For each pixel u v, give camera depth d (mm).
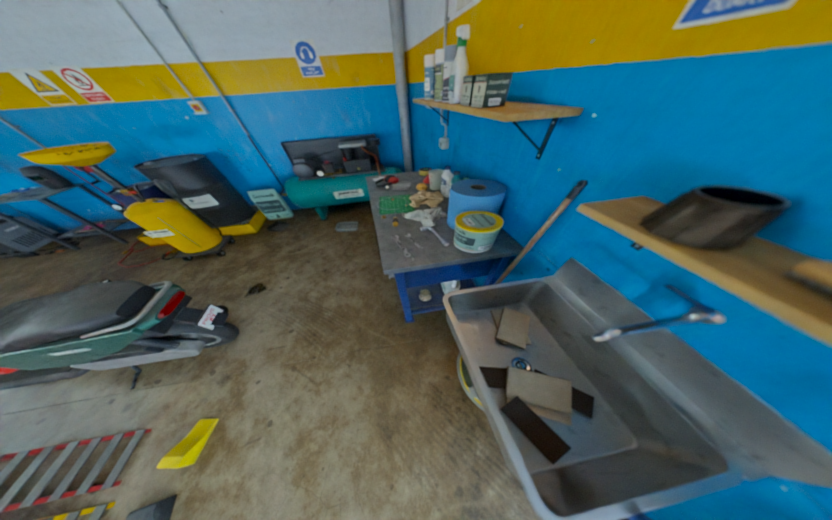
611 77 488
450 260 915
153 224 1827
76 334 853
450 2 1053
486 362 752
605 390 638
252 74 1905
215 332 1257
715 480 392
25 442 1107
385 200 1426
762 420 388
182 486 951
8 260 2474
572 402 629
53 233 2654
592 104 540
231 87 1951
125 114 1979
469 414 1101
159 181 1920
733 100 339
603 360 626
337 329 1532
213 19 1623
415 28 1591
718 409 443
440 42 1258
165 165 2017
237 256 2296
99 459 1007
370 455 998
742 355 396
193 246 2107
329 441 1046
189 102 1941
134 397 1249
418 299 1506
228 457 1019
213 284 1971
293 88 2031
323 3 1650
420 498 886
